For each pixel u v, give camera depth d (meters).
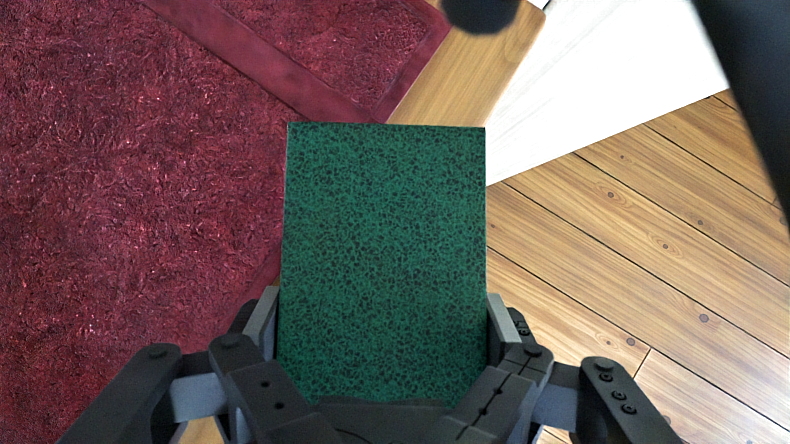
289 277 0.172
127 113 0.237
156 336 0.236
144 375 0.132
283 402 0.116
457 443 0.102
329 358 0.169
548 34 0.354
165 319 0.236
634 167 1.179
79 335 0.234
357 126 0.180
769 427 1.182
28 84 0.235
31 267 0.234
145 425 0.123
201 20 0.240
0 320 0.232
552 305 1.163
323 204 0.175
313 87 0.242
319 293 0.171
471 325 0.171
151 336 0.236
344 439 0.114
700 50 0.285
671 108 0.353
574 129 0.475
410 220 0.176
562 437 1.158
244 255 0.238
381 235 0.175
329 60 0.242
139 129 0.237
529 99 0.469
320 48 0.242
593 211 1.172
